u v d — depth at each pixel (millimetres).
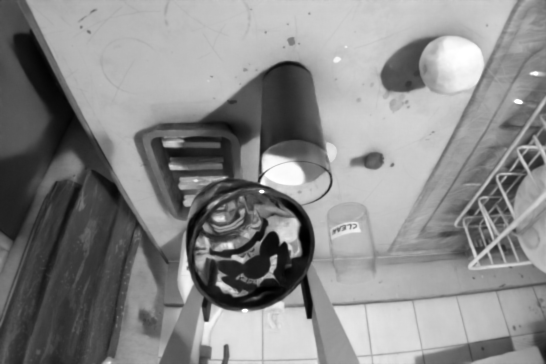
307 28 304
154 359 612
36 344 528
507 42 300
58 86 867
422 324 639
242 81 354
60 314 601
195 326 110
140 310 674
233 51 324
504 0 268
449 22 292
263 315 663
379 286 680
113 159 450
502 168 478
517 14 274
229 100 375
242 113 391
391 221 598
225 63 335
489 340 608
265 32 308
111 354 568
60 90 879
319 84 358
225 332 642
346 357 97
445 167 470
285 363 603
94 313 617
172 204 490
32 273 666
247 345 626
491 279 674
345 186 510
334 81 355
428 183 501
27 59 797
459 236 653
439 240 664
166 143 402
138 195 521
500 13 278
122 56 321
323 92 367
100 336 586
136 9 280
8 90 733
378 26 300
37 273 672
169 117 392
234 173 434
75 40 300
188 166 437
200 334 115
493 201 560
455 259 710
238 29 304
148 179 488
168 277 699
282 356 611
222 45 318
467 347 602
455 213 586
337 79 353
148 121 396
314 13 292
